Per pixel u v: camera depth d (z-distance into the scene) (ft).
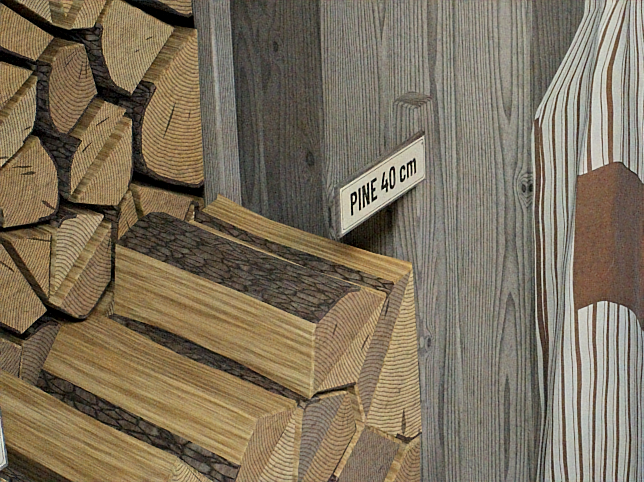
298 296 7.628
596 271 7.447
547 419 7.862
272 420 7.349
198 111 8.614
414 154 7.808
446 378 8.465
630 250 7.302
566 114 7.352
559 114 7.370
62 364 7.832
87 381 7.729
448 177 8.092
